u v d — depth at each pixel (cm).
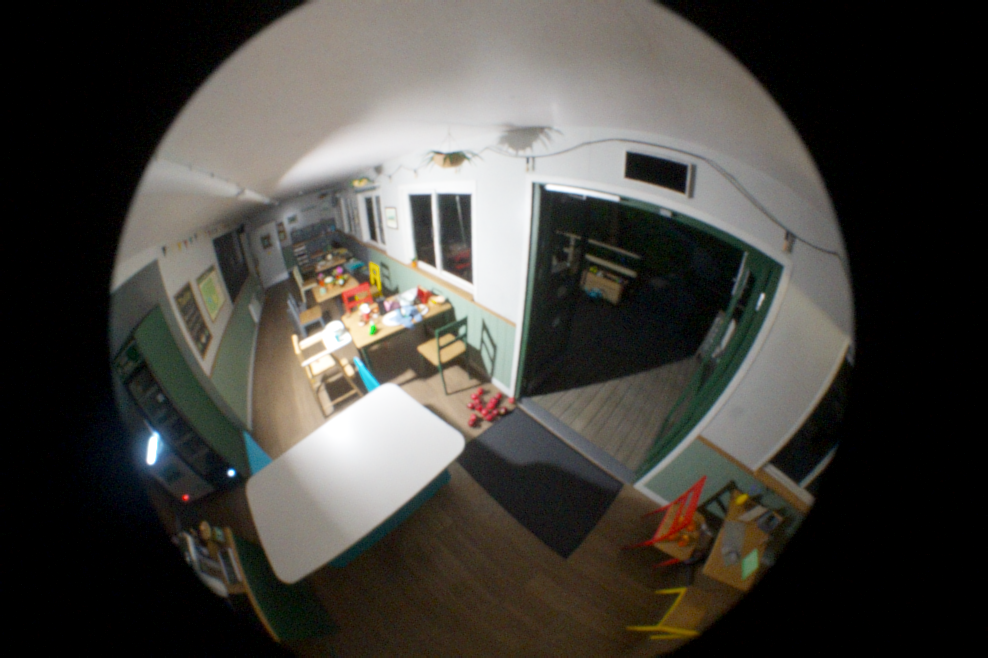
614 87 38.2
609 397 252.9
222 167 44.0
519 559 124.0
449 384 276.8
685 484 116.2
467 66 38.6
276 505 75.3
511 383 249.4
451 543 136.0
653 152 74.6
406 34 19.0
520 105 74.1
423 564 118.9
